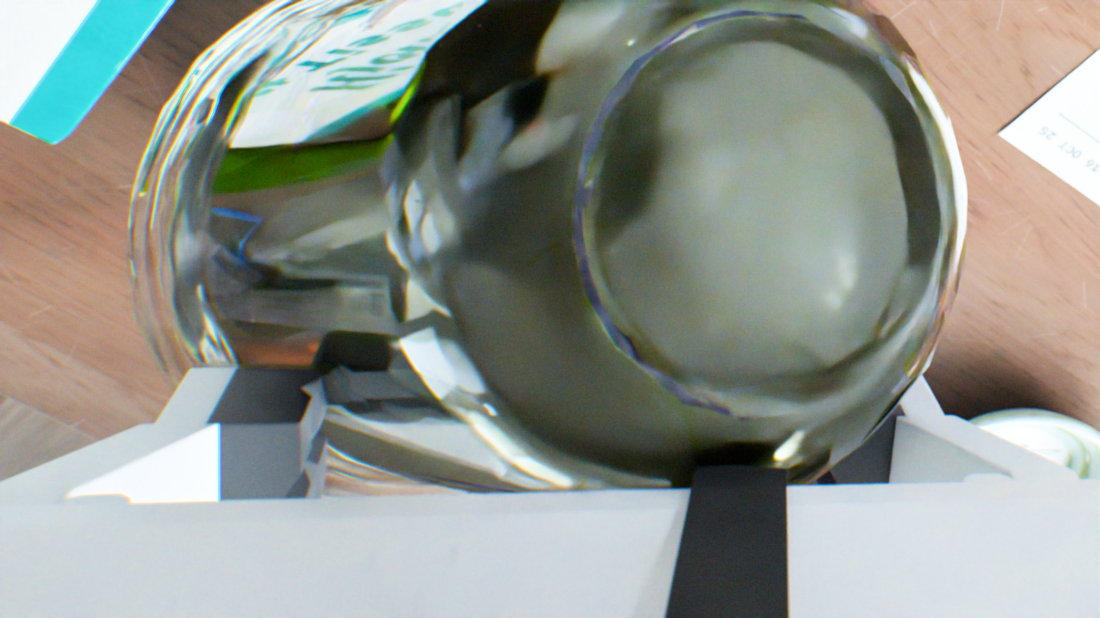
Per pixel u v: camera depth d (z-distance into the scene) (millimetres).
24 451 1794
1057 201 568
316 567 110
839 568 119
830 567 119
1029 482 140
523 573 113
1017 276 595
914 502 131
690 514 119
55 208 552
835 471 170
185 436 144
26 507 115
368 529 116
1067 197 566
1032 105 535
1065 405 650
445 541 116
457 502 123
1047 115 538
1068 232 579
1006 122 540
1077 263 591
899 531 126
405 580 110
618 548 118
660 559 117
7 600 102
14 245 564
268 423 150
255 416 151
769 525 118
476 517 120
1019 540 127
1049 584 121
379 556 113
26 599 102
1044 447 656
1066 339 621
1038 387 641
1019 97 533
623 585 113
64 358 608
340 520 117
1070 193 565
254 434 150
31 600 102
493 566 113
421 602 108
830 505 129
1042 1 505
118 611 102
